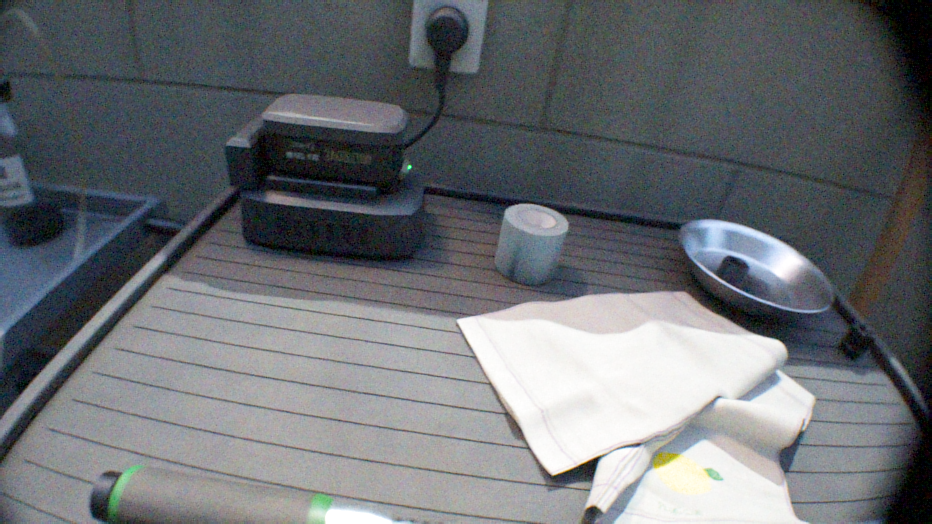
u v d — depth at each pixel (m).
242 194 0.372
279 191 0.377
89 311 0.765
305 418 0.257
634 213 0.512
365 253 0.389
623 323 0.353
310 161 0.367
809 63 0.450
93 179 0.614
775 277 0.432
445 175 0.567
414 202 0.389
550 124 0.521
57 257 0.483
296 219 0.371
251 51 0.504
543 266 0.381
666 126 0.508
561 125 0.520
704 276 0.389
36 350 0.745
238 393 0.265
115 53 0.514
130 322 0.300
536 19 0.462
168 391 0.259
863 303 0.509
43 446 0.215
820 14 0.421
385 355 0.305
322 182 0.375
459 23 0.397
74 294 0.429
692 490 0.237
